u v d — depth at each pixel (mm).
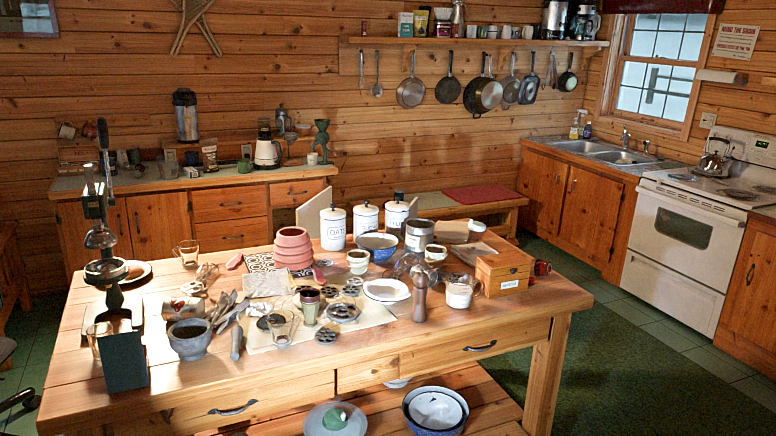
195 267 2080
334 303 1850
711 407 2720
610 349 3185
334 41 3830
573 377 2920
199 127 3652
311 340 1635
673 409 2698
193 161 3398
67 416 1302
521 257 1964
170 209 3205
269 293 1893
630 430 2547
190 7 3350
